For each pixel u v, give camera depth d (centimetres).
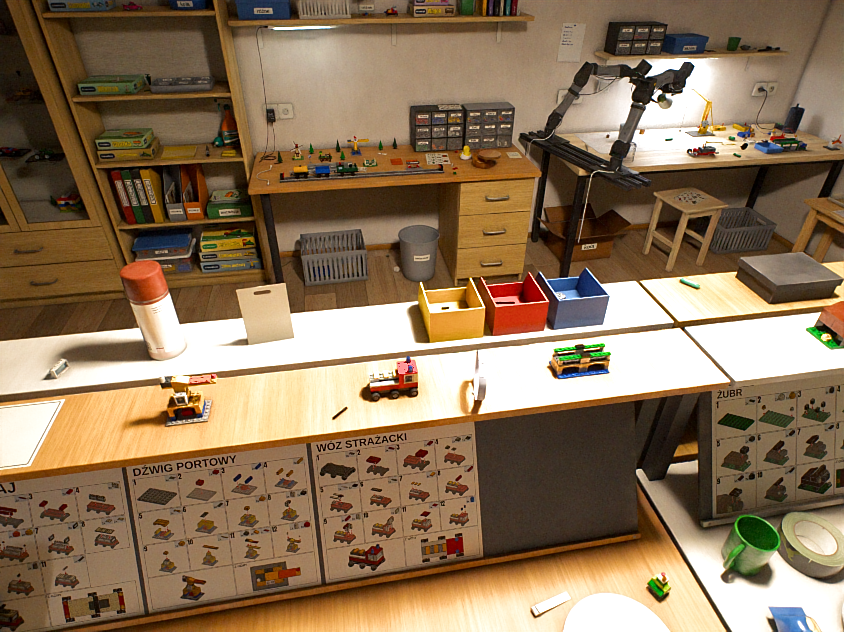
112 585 100.0
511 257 332.0
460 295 112.4
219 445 81.1
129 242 320.7
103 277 310.2
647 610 102.7
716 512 119.2
